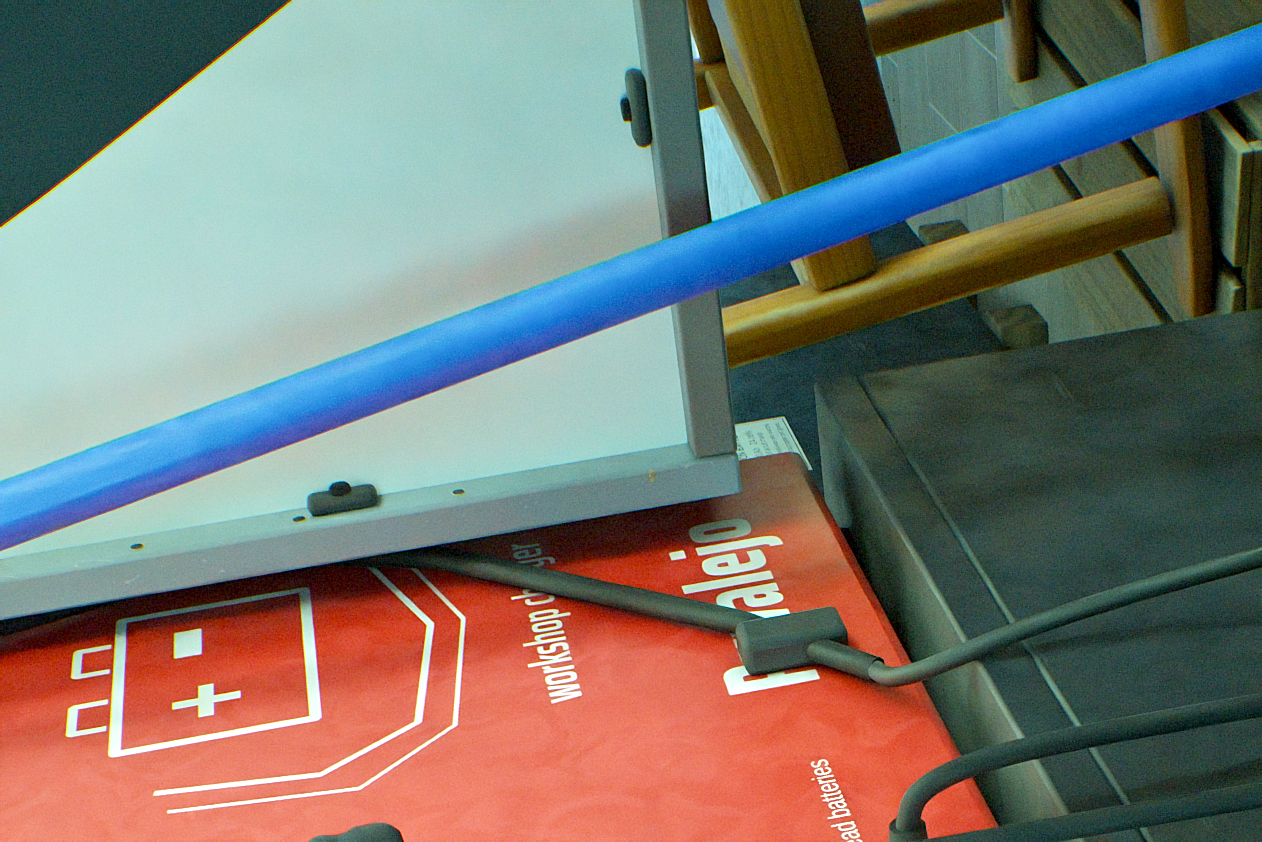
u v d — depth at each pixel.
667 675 0.922
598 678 0.924
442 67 0.909
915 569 0.947
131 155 0.900
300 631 0.978
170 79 0.116
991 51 3.248
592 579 0.970
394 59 0.904
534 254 0.953
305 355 0.953
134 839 0.854
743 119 2.027
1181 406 1.041
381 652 0.957
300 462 0.975
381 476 0.986
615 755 0.875
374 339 0.956
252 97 0.899
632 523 1.036
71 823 0.867
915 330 3.279
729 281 0.902
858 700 0.894
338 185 0.923
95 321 0.928
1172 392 1.055
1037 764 0.809
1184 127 1.746
